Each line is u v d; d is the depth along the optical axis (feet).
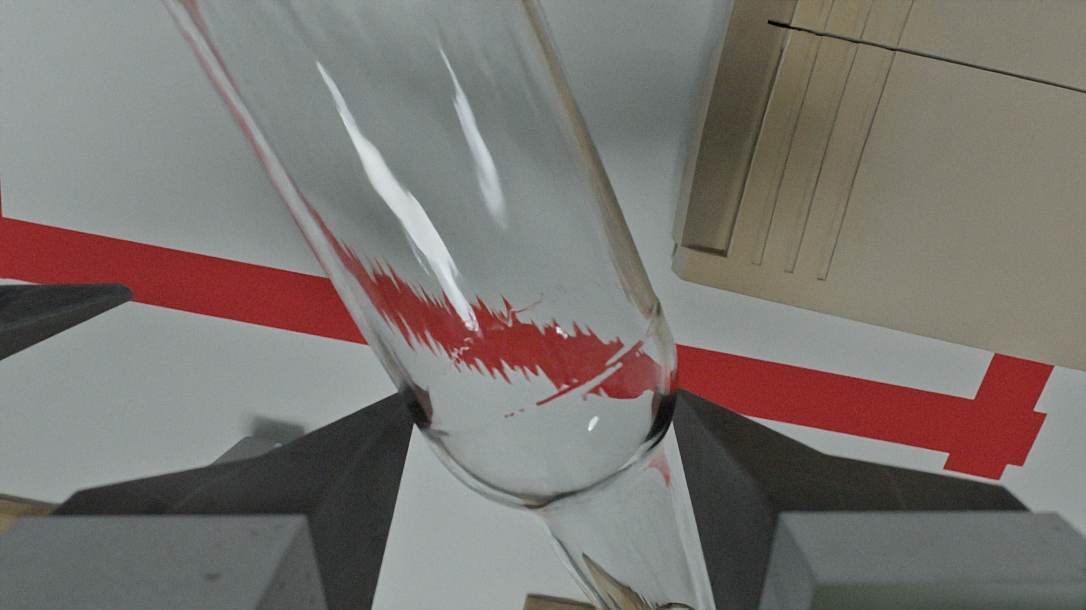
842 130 0.817
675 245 1.000
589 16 0.932
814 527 0.234
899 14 0.777
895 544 0.226
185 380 1.132
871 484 0.271
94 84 0.984
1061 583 0.210
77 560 0.218
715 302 1.057
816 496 0.263
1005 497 0.263
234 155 1.010
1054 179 0.815
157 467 1.188
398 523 1.208
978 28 0.769
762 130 0.831
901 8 0.775
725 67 0.834
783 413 1.113
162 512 0.253
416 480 1.179
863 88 0.801
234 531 0.232
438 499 1.190
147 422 1.160
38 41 0.968
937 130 0.806
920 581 0.210
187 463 1.184
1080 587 0.211
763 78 0.836
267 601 0.206
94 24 0.958
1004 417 1.102
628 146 0.986
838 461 0.299
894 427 1.115
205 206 1.036
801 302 0.886
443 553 1.226
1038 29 0.765
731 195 0.883
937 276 0.859
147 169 1.021
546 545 1.213
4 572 0.213
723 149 0.865
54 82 0.985
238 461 0.300
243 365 1.120
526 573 1.234
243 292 1.078
